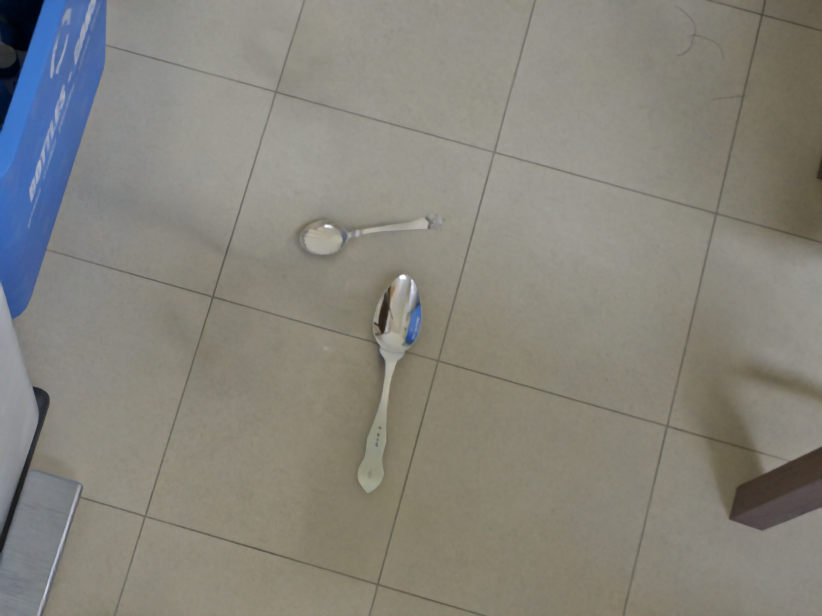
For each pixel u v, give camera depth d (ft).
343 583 5.080
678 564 5.103
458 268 5.335
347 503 5.142
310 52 5.518
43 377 5.233
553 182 5.411
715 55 5.528
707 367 5.260
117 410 5.208
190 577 5.080
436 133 5.450
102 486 5.148
